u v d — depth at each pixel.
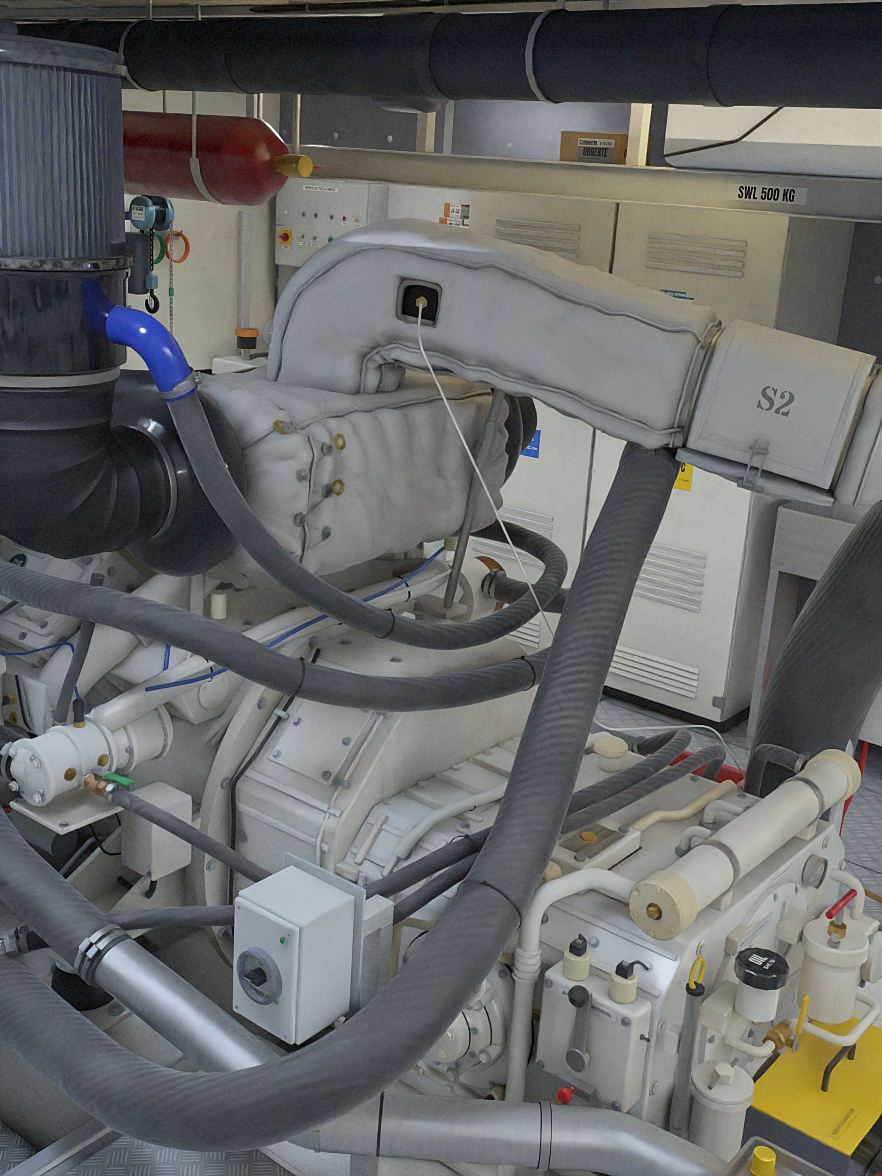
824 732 2.928
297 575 2.381
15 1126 2.881
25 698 2.770
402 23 2.586
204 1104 2.040
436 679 2.582
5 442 2.179
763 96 2.130
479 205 4.658
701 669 4.473
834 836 2.705
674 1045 2.184
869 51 1.979
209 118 3.975
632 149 3.684
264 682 2.378
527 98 2.462
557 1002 2.250
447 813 2.559
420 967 2.097
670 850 2.519
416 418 2.768
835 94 2.051
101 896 2.891
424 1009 2.047
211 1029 2.276
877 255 4.342
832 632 2.843
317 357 2.703
